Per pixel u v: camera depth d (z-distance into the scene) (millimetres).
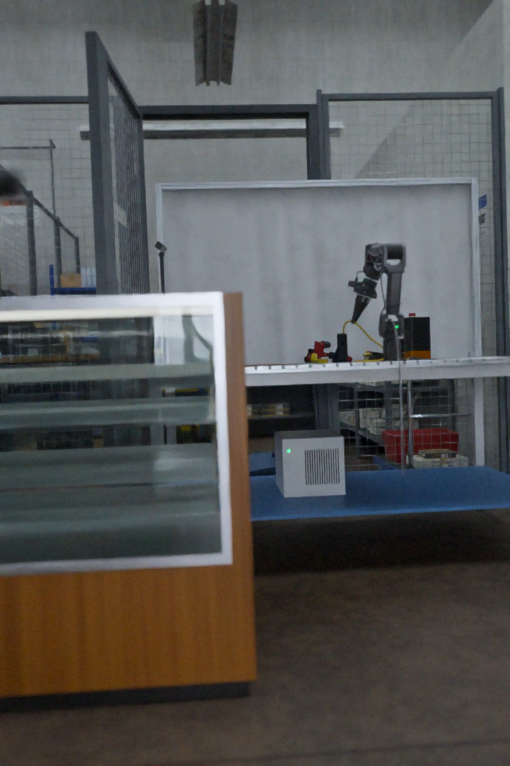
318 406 3707
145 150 7522
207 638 1677
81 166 7480
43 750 1498
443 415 3837
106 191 2751
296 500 2879
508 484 3064
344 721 1570
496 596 2337
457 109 4390
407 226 3601
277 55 7589
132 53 7482
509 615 2165
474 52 4092
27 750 1501
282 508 2734
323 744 1480
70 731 1571
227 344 1659
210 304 1654
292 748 1469
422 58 7700
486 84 3939
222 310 1656
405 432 4495
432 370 2577
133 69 7488
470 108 4181
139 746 1499
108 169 2797
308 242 3575
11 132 7419
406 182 3554
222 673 1682
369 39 7653
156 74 7506
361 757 1427
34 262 5511
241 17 7550
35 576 1649
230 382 1662
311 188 3565
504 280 3745
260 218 3548
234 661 1683
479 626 2086
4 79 7398
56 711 1665
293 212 3558
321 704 1650
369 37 7653
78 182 7483
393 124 7700
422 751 1442
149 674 1672
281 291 3559
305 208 3569
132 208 3597
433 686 1720
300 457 2946
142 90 7501
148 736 1537
